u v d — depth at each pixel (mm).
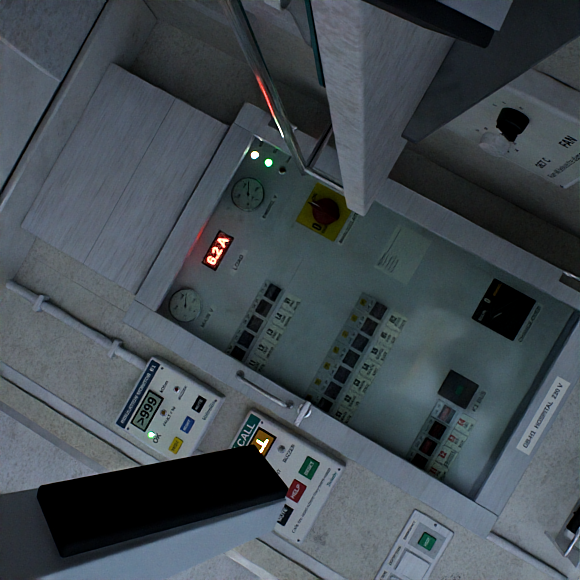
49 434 1401
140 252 1304
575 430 1271
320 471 1288
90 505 74
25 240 1390
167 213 1300
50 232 1329
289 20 959
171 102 1310
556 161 868
